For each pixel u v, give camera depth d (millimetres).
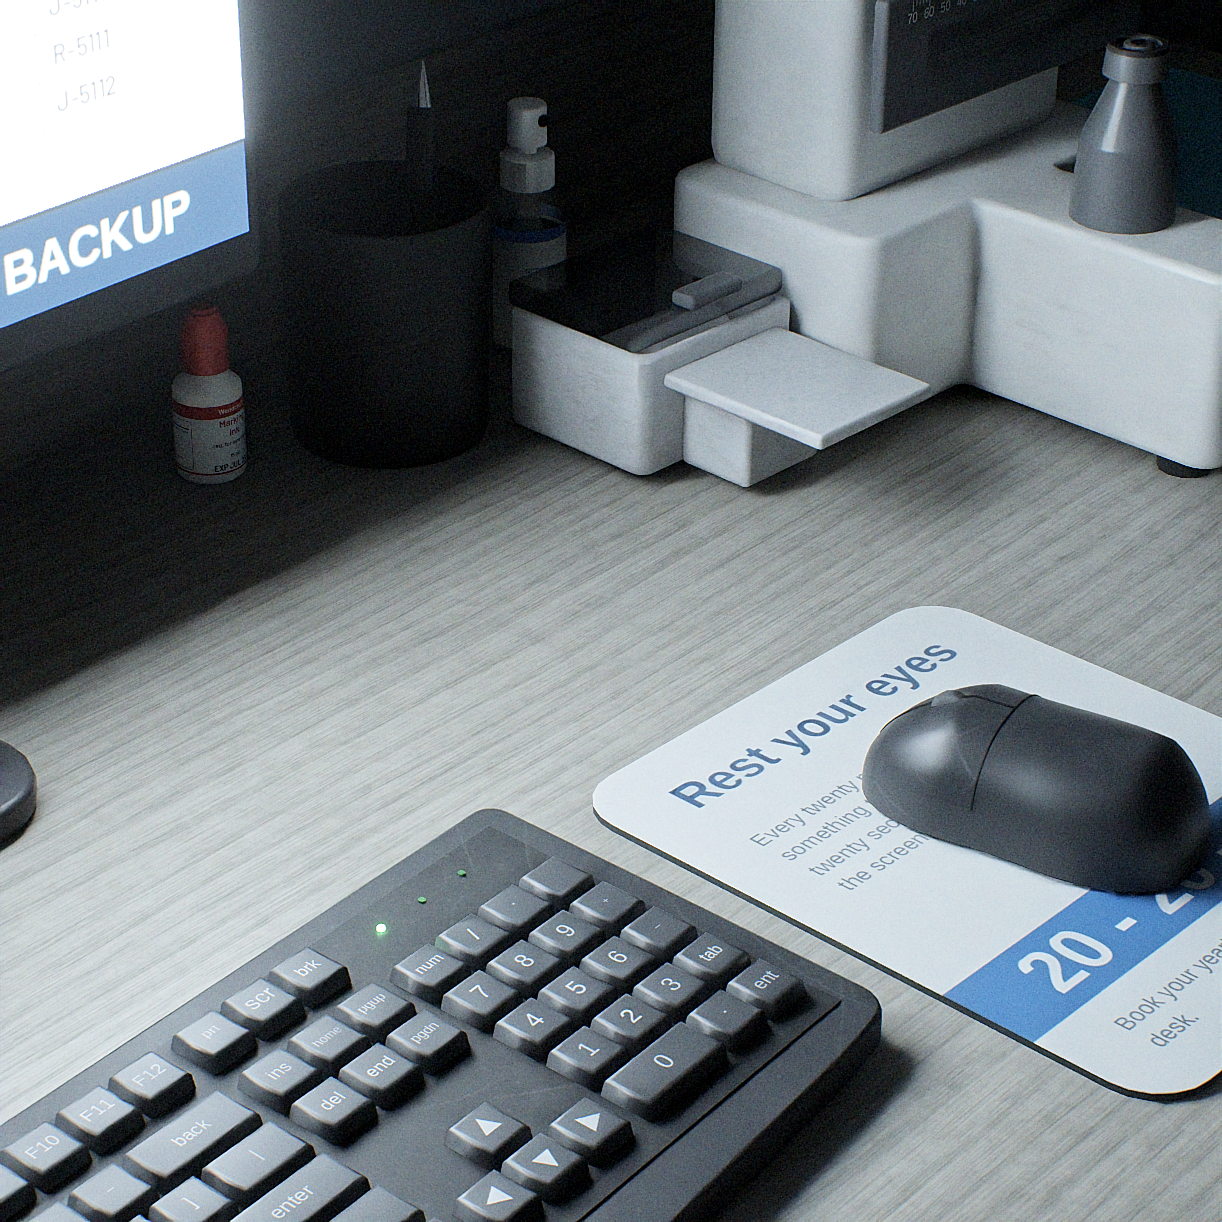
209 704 1023
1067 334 1192
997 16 1175
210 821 960
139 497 1158
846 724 1010
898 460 1193
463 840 915
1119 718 1016
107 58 964
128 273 1002
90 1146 786
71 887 927
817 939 907
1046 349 1202
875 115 1145
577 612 1082
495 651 1057
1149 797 915
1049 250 1184
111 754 995
